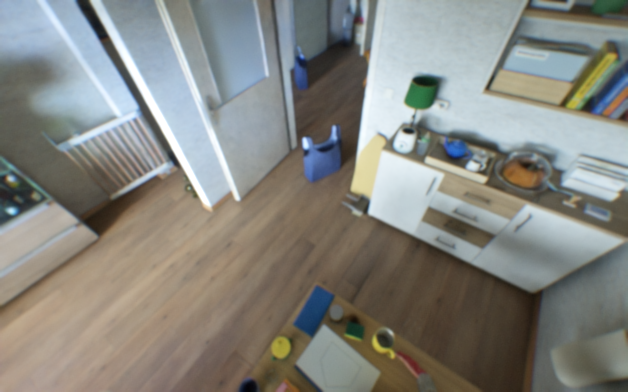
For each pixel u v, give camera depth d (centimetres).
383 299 196.6
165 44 161.4
